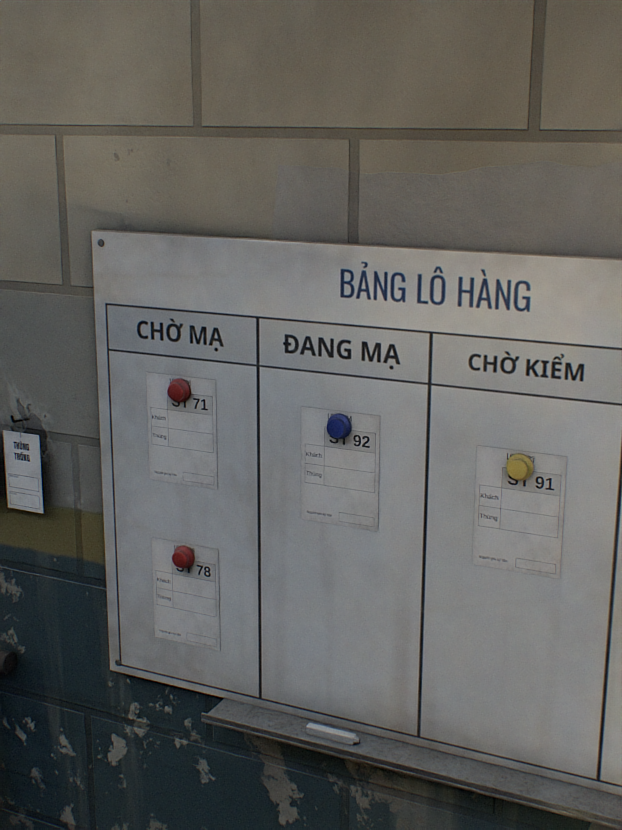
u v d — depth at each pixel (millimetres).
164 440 1456
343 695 1427
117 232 1418
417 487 1319
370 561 1368
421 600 1350
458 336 1257
